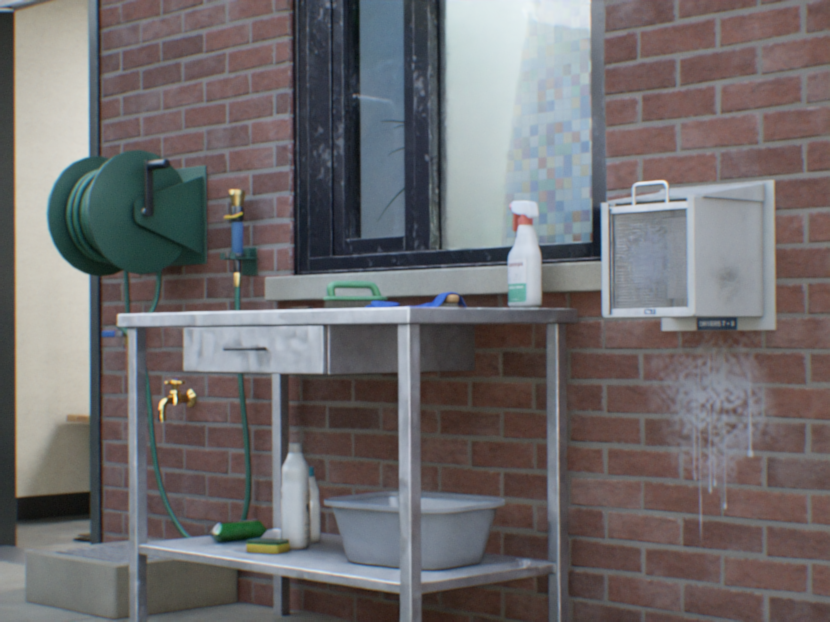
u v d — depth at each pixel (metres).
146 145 5.426
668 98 3.917
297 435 4.876
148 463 5.409
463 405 4.393
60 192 5.130
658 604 3.927
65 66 7.590
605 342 4.046
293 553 4.273
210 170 5.180
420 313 3.722
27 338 7.434
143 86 5.440
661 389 3.926
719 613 3.803
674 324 3.893
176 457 5.301
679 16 3.896
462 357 4.217
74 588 4.906
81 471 7.611
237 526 4.522
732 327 3.776
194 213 5.179
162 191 5.100
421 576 3.850
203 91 5.214
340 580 3.897
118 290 5.537
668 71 3.916
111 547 5.240
